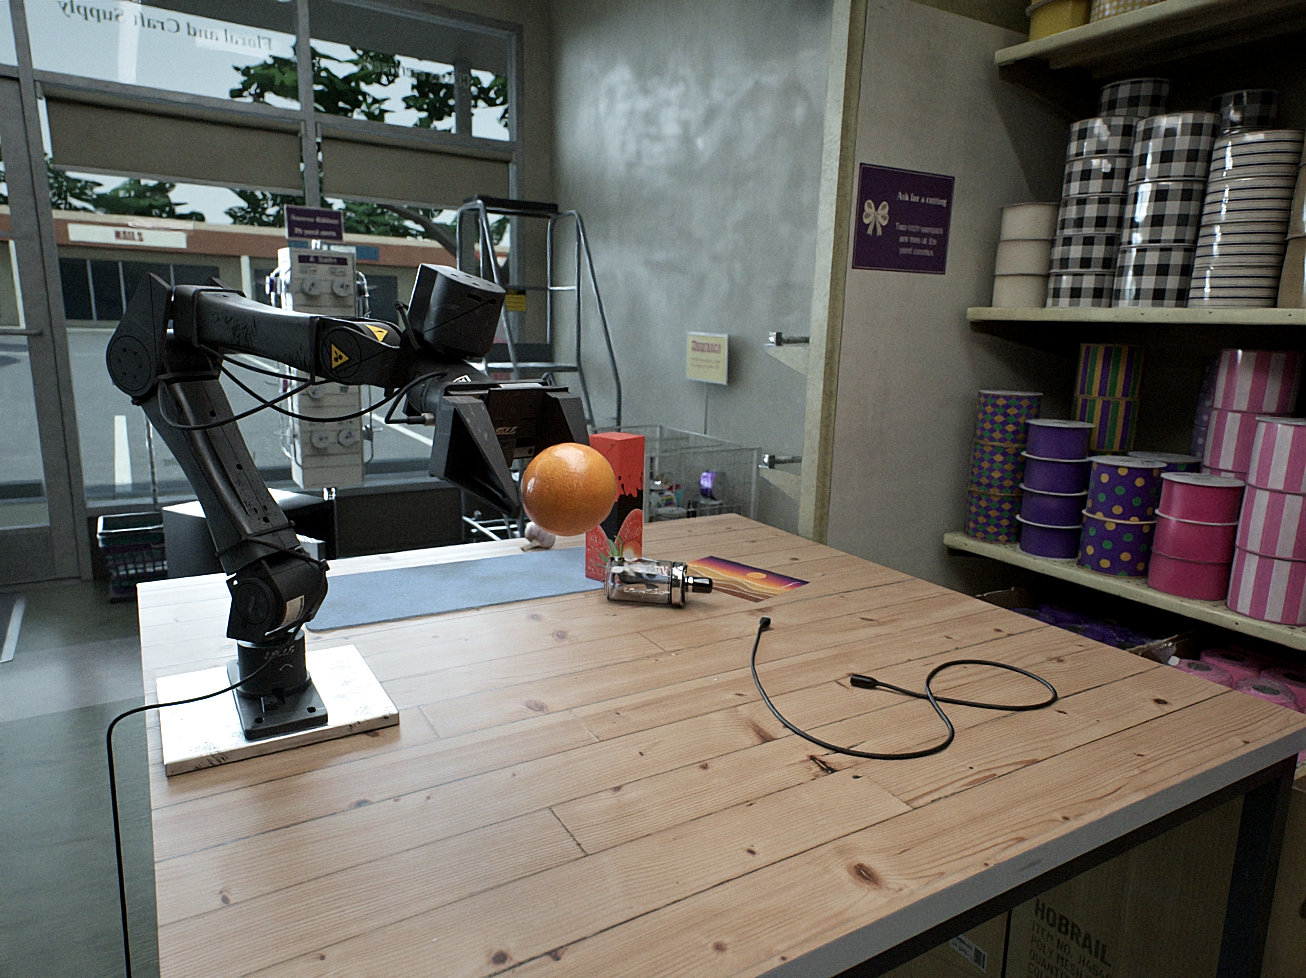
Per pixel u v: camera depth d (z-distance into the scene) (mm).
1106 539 1586
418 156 4431
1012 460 1764
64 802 2260
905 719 933
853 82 1556
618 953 582
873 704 966
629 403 4217
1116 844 807
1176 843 1156
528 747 848
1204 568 1463
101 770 2412
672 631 1168
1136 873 1205
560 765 816
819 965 598
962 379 1855
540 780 790
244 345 810
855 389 1697
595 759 829
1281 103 1690
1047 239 1679
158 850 680
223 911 615
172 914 611
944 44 1648
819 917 623
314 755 824
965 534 1867
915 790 793
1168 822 852
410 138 4429
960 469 1908
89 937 1794
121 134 3784
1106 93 1656
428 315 737
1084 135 1559
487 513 4968
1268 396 1474
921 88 1639
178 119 3879
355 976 558
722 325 3509
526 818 731
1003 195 1813
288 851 681
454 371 735
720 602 1292
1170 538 1486
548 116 4709
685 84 3598
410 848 687
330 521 3195
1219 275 1390
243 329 805
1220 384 1527
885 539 1823
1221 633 1587
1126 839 815
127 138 3797
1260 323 1331
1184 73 1811
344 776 789
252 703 873
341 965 567
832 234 1600
